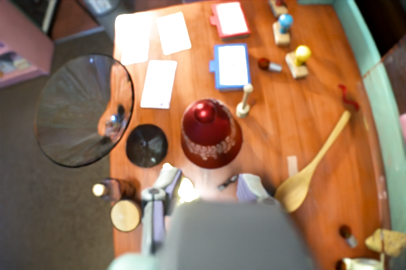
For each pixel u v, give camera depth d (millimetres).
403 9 301
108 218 1283
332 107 382
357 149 357
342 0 389
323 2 431
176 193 125
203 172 388
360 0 414
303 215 346
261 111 400
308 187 356
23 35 1320
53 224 1318
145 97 436
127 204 332
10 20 1180
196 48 450
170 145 408
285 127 387
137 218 325
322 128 376
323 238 330
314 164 350
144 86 445
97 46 1615
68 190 1362
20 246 1309
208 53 444
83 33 1675
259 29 443
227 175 381
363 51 363
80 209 1320
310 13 438
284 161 373
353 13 364
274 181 367
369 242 302
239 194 138
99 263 1219
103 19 1294
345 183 347
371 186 336
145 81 447
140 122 427
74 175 1381
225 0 474
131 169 407
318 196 349
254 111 402
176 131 413
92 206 1314
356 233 321
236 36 433
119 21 501
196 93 425
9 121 1585
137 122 428
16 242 1320
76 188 1358
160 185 118
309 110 388
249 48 434
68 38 1690
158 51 461
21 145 1506
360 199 335
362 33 353
